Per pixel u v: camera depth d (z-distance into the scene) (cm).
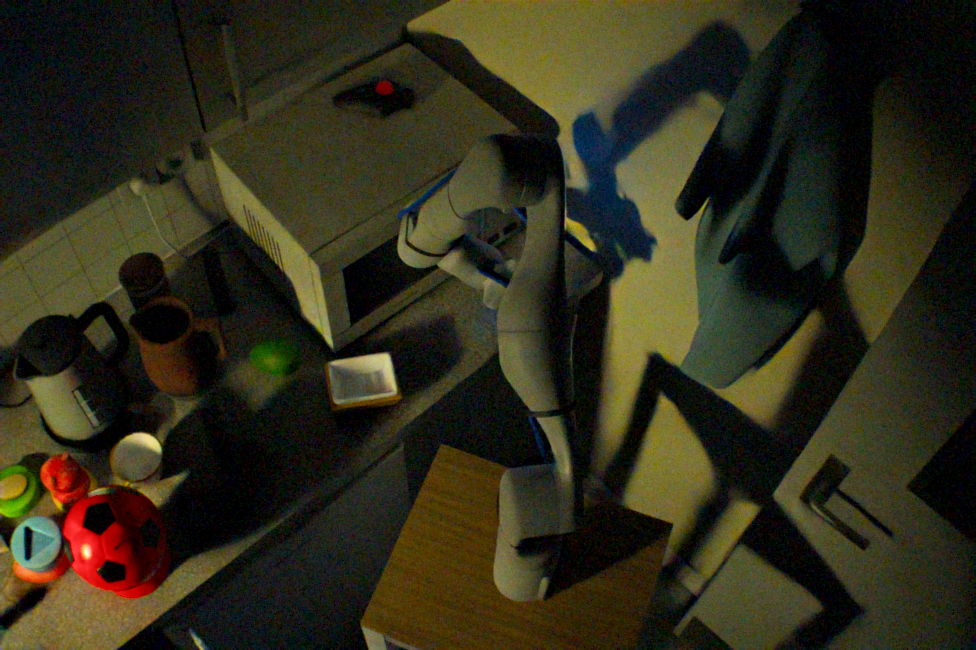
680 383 186.9
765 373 163.4
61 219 114.4
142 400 159.0
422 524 145.4
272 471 147.2
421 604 137.7
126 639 133.8
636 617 137.9
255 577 153.6
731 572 186.2
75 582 138.4
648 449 213.0
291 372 160.7
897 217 120.6
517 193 110.0
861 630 161.5
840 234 123.6
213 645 158.9
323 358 166.2
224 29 110.0
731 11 122.7
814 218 121.6
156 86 112.8
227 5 112.9
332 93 167.9
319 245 146.7
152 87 112.4
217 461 153.1
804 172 117.5
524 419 216.4
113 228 162.4
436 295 175.5
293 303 168.5
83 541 124.5
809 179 117.8
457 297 175.5
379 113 163.2
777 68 115.0
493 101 180.6
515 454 228.7
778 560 169.5
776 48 112.6
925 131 109.1
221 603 150.1
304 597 176.2
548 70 161.8
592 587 140.5
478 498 148.6
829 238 122.9
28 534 136.7
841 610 162.8
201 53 114.9
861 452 133.4
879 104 112.5
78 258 160.1
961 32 97.0
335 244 147.2
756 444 178.0
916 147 111.6
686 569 230.7
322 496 152.7
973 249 97.7
